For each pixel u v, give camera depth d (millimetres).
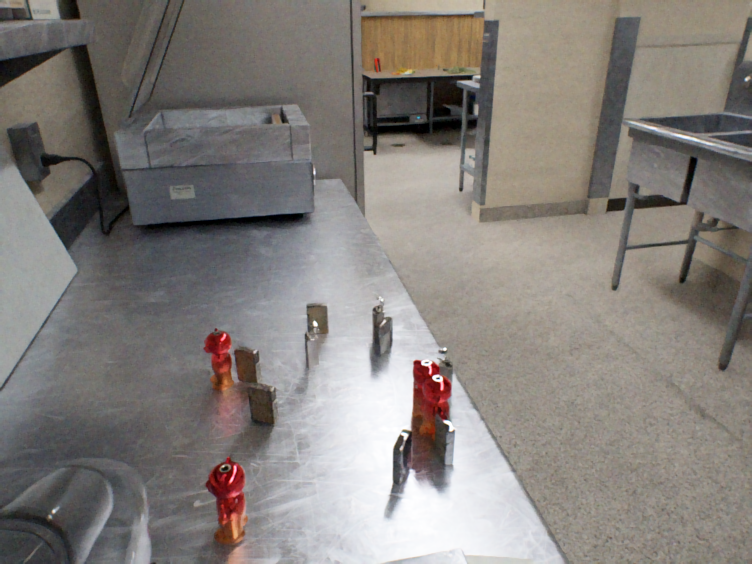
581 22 3728
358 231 1463
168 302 1113
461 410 801
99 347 966
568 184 4206
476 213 4207
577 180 4207
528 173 4101
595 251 3653
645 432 2090
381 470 698
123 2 1634
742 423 2133
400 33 6521
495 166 4025
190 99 1775
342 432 762
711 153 2341
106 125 1757
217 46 1729
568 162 4130
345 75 1840
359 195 2023
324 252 1337
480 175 4055
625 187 4317
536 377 2407
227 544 603
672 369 2452
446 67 6793
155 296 1137
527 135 3977
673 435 2075
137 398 836
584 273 3351
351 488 672
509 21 3629
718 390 2316
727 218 2299
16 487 683
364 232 1455
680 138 2443
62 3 1649
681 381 2373
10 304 959
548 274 3344
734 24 3953
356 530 618
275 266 1266
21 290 1006
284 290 1155
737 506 1782
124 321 1046
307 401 823
